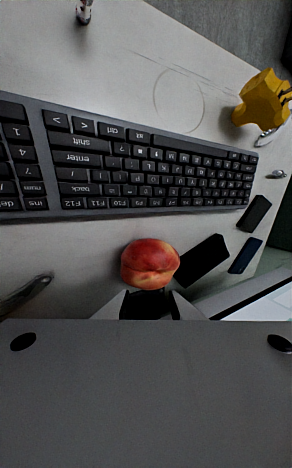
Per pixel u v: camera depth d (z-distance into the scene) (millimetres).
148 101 171
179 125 198
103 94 151
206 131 218
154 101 174
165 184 197
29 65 124
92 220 195
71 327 52
